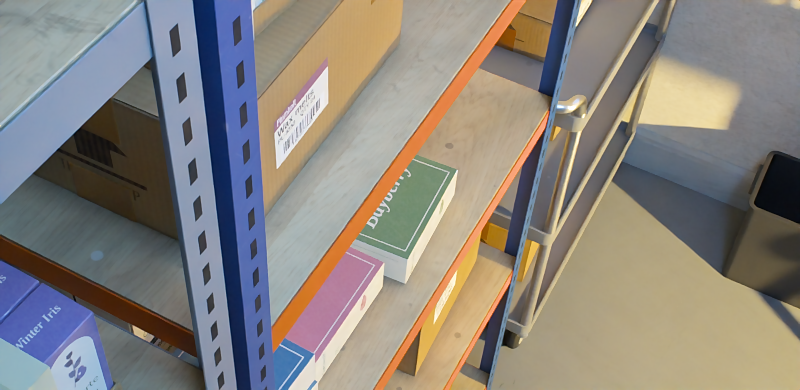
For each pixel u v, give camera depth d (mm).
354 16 1082
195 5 662
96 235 1046
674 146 3020
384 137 1152
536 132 1808
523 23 2097
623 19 2243
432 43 1251
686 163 3036
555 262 2707
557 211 2230
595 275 2876
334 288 1502
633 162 3129
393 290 1578
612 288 2852
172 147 675
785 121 2798
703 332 2780
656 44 2728
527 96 1854
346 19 1065
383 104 1183
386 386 1993
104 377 869
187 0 622
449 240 1644
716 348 2751
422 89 1202
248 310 909
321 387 1469
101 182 1035
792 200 2864
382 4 1143
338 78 1108
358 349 1511
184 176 706
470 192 1708
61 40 561
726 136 2923
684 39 2774
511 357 2698
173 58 633
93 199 1066
